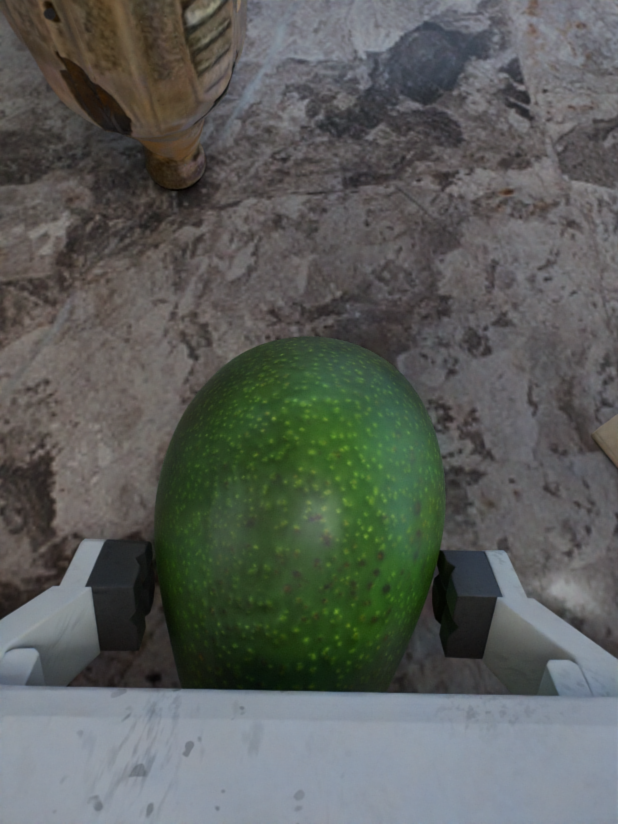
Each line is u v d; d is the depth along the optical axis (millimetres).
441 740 90
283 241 215
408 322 208
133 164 221
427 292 211
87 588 126
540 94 237
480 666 178
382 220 218
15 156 220
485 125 232
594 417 201
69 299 205
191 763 85
